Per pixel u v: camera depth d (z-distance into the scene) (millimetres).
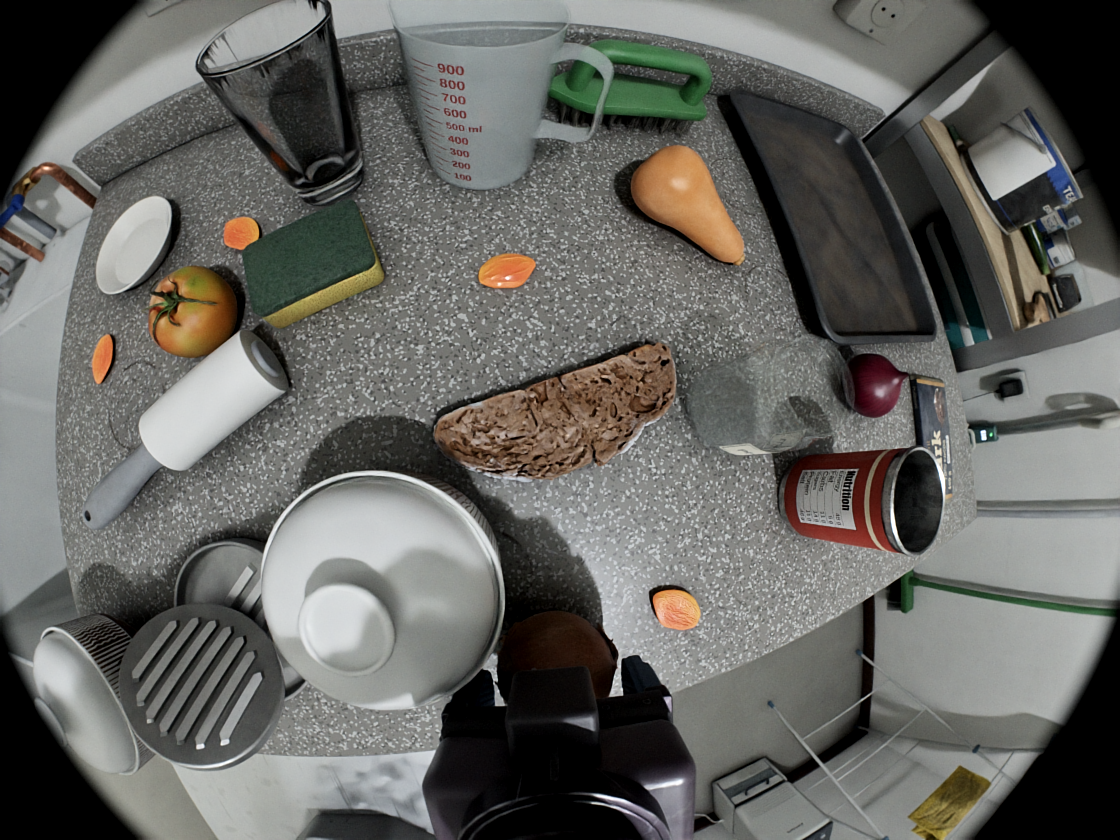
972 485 345
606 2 239
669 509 271
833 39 253
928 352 353
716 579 269
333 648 117
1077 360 449
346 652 118
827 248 337
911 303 350
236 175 248
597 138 309
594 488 264
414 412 251
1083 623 361
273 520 224
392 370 252
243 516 220
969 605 806
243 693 155
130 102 163
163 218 225
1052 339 229
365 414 245
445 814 86
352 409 244
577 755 101
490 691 188
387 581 136
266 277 214
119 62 115
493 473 240
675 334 291
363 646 119
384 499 150
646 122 322
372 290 257
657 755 99
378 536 141
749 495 283
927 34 195
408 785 300
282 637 128
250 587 210
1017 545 655
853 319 329
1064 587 463
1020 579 627
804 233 333
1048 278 355
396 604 135
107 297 213
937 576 953
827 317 321
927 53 224
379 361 251
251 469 226
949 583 900
